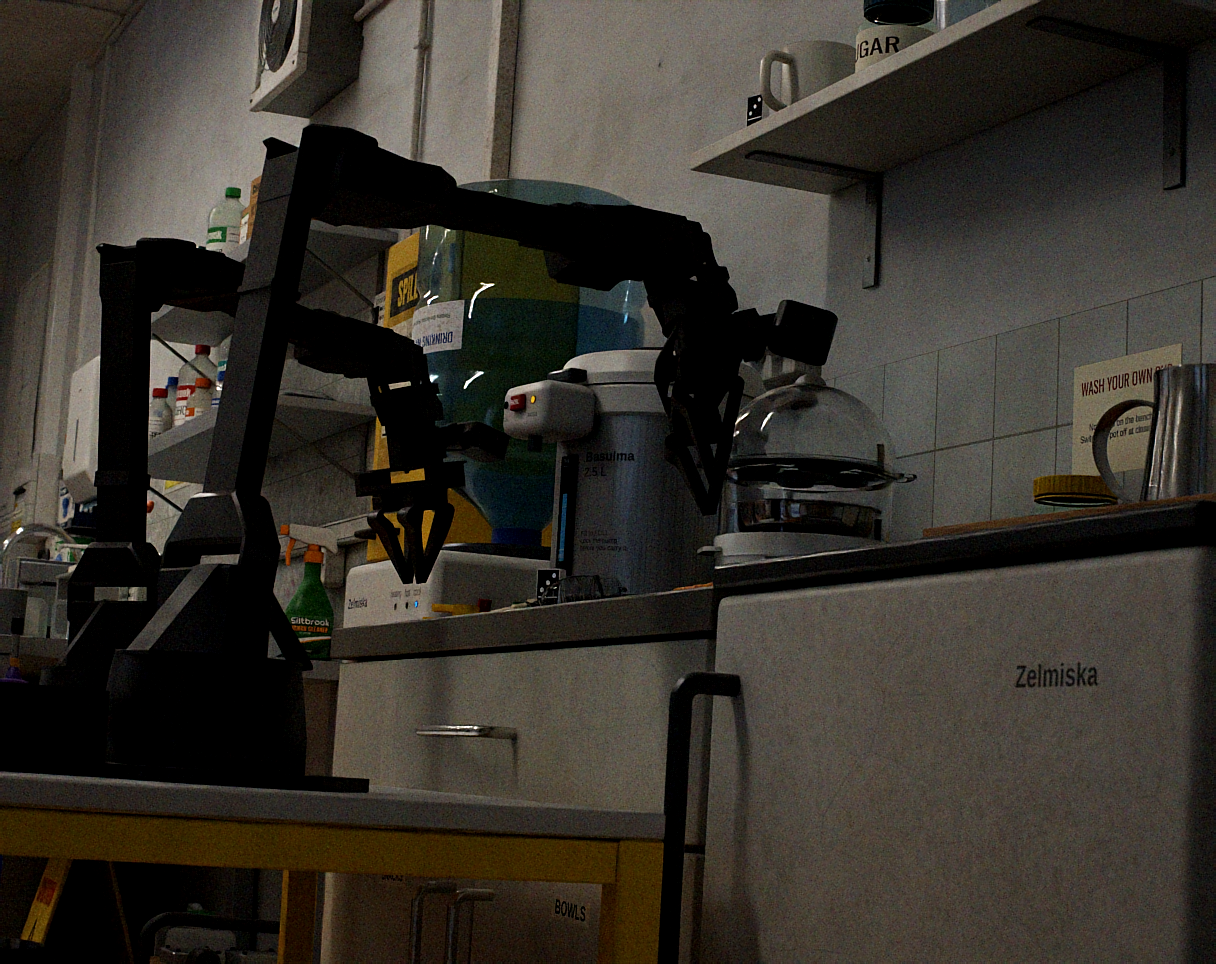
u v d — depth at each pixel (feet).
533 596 7.978
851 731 4.066
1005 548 3.673
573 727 5.534
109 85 21.139
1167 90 6.265
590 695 5.462
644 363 6.910
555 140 10.531
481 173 11.106
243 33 16.435
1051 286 6.727
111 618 6.144
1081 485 6.006
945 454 7.094
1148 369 6.183
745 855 4.377
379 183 5.046
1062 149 6.747
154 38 19.435
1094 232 6.553
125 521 6.164
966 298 7.153
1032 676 3.571
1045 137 6.837
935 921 3.744
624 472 6.878
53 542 20.382
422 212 5.189
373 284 12.848
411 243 10.382
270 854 4.072
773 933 4.240
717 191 8.893
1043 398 6.635
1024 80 6.610
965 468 6.980
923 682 3.865
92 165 21.459
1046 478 6.054
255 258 5.020
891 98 6.870
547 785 5.641
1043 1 5.934
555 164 10.497
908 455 7.297
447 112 11.999
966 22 6.267
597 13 10.233
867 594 4.069
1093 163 6.593
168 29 18.932
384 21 13.237
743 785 4.417
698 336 5.459
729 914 4.408
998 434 6.833
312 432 13.082
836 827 4.075
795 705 4.264
